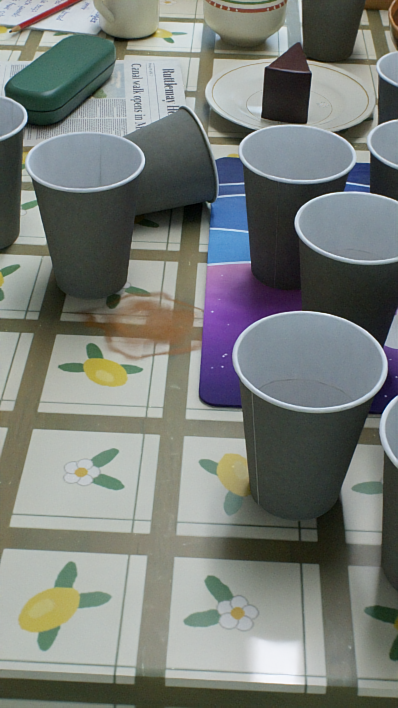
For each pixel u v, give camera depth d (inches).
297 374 25.08
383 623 22.48
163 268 32.91
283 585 23.22
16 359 29.20
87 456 26.26
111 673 21.35
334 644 22.12
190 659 21.66
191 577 23.34
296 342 24.56
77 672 21.35
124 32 46.71
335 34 44.87
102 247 30.05
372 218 28.52
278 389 25.22
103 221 29.34
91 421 27.39
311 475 23.36
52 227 29.80
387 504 21.84
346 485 25.68
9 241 33.62
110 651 21.77
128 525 24.49
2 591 22.91
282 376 25.04
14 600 22.73
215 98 41.11
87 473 25.79
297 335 24.45
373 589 23.19
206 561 23.70
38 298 31.49
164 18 49.52
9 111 32.72
